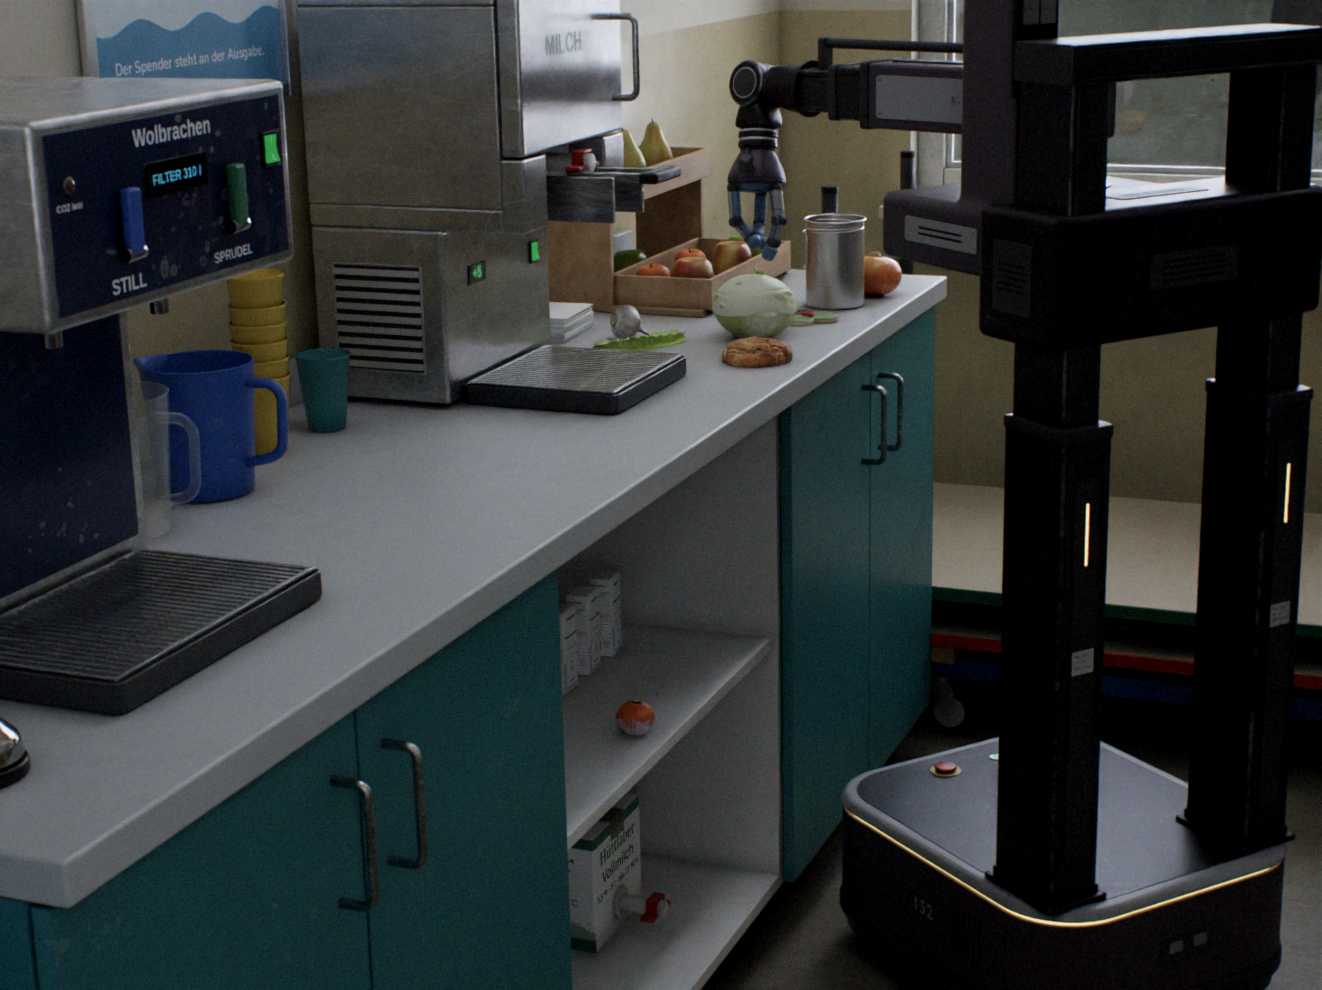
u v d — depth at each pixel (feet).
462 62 9.002
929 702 13.074
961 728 13.448
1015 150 8.884
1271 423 9.387
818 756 11.001
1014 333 8.893
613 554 10.659
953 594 12.985
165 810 5.477
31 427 6.640
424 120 9.140
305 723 6.089
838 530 11.005
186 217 6.190
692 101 14.000
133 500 7.162
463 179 9.140
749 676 10.540
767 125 10.720
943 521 14.338
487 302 9.712
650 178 9.234
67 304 5.718
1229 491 9.648
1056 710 9.140
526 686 7.615
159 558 7.061
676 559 10.531
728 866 10.863
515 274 9.957
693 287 11.371
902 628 12.342
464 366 9.553
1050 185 8.704
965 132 9.110
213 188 6.305
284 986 6.227
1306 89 9.117
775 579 10.352
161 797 5.466
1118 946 9.473
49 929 5.186
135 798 5.459
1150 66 8.651
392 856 6.761
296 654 6.467
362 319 9.495
